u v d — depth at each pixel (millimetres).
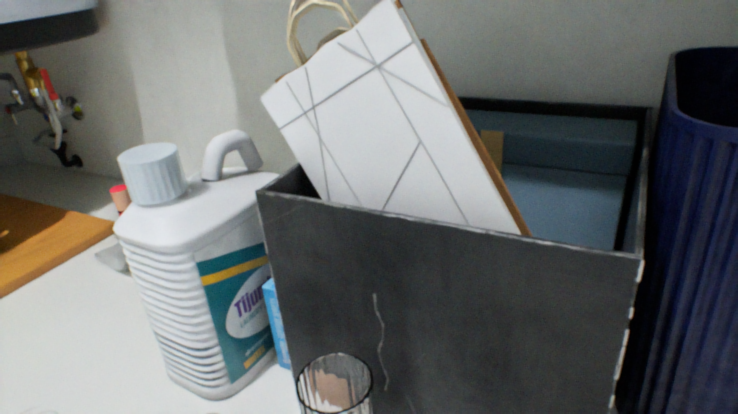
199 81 864
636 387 446
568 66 580
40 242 839
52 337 651
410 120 398
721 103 509
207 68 842
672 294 383
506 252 337
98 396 556
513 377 385
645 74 549
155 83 918
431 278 378
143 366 590
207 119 898
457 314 383
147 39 876
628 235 426
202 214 462
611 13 537
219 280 481
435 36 637
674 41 523
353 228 392
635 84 557
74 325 669
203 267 463
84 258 820
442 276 372
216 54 819
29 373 597
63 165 1129
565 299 332
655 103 557
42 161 1233
